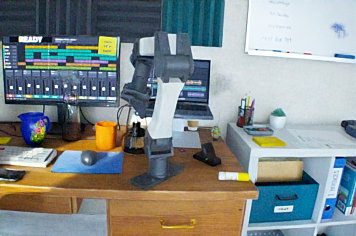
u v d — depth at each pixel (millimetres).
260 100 1579
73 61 1308
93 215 1670
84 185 878
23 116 1173
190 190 888
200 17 1414
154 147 929
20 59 1286
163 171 937
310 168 1420
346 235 1588
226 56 1509
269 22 1469
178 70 788
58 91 1336
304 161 1483
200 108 1339
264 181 1436
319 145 1258
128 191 867
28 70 1301
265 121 1610
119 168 1003
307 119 1626
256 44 1492
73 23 1387
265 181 1437
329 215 1354
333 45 1520
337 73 1573
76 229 1681
